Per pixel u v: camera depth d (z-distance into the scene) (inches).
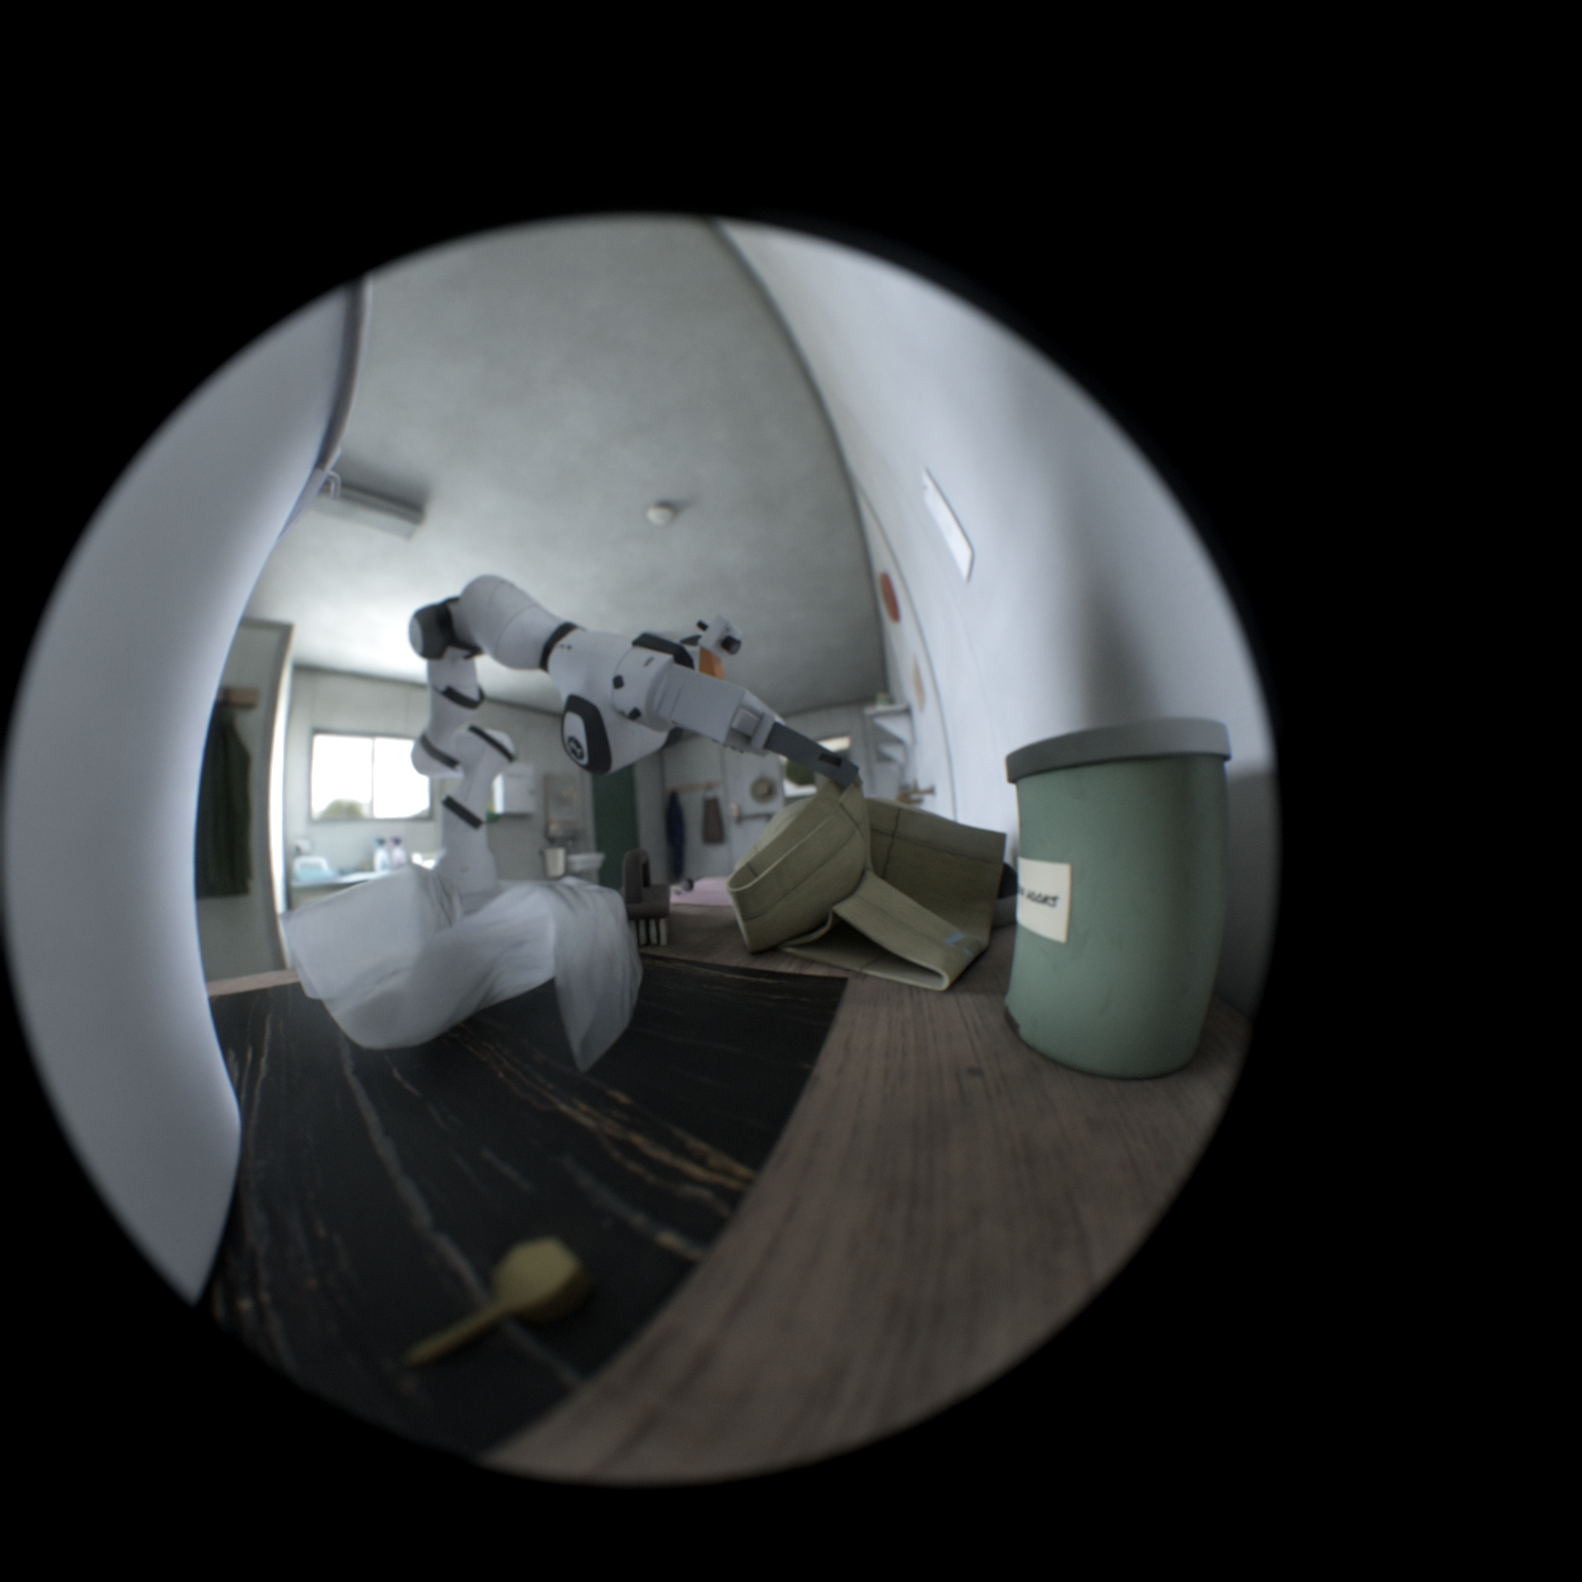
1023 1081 2.61
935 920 7.22
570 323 12.09
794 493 39.06
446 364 13.95
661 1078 4.74
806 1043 5.14
